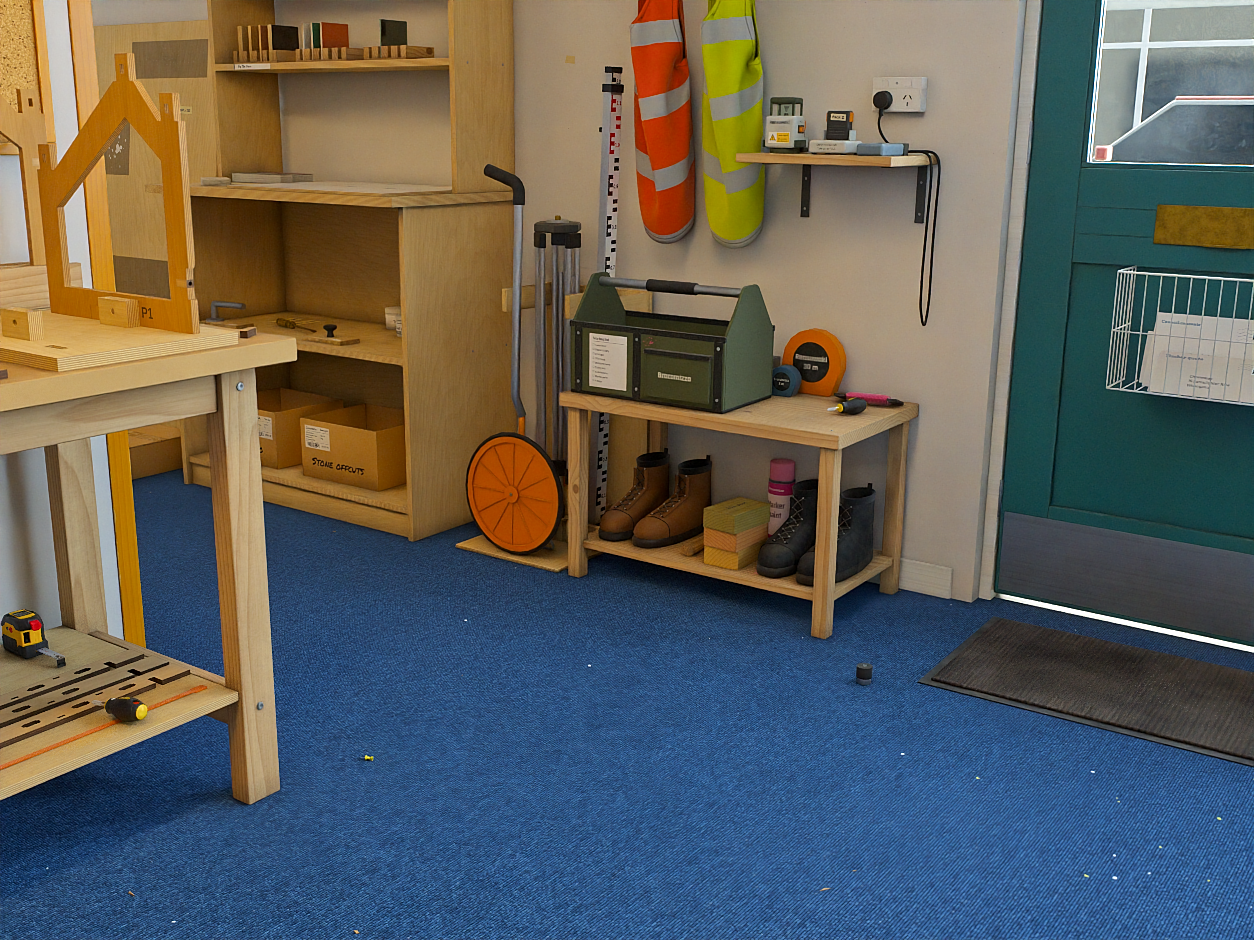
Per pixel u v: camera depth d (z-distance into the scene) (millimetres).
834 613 3027
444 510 3596
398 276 3935
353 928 1827
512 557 3364
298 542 3499
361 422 3984
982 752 2360
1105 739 2415
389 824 2098
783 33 3098
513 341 3261
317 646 2807
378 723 2450
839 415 2929
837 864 1997
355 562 3345
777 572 2970
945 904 1897
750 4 2989
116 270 4592
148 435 4213
